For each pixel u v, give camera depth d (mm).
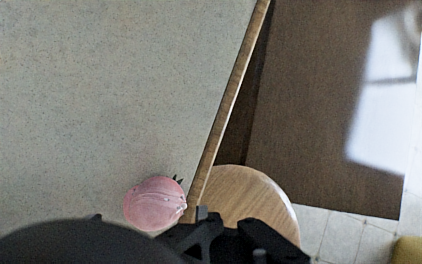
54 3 283
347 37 1063
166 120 320
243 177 680
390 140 1128
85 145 290
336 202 1024
